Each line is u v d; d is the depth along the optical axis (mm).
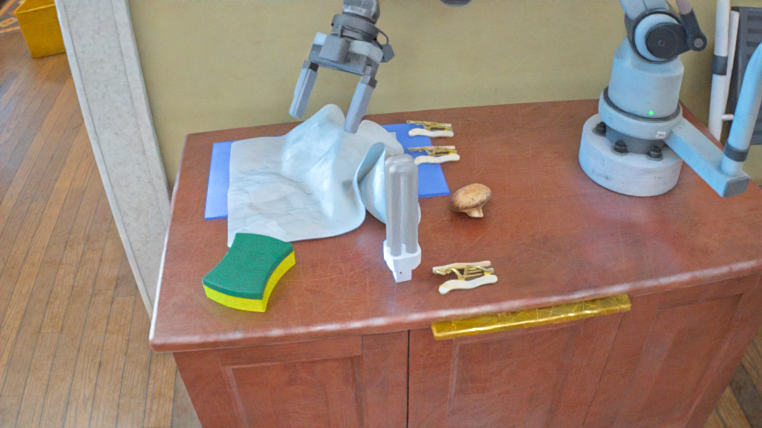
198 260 733
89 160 1879
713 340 815
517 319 660
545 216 774
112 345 1300
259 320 658
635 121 755
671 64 724
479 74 1014
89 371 1242
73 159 1889
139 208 1068
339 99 1013
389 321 657
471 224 767
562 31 982
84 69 902
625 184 793
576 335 750
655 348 801
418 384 761
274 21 921
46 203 1713
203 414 754
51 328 1336
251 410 769
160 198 1056
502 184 828
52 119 2108
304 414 775
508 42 985
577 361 779
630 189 794
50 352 1280
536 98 1053
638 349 786
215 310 670
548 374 796
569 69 1025
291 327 651
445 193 813
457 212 786
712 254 705
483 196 757
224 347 652
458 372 770
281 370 726
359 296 682
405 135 919
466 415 827
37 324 1345
